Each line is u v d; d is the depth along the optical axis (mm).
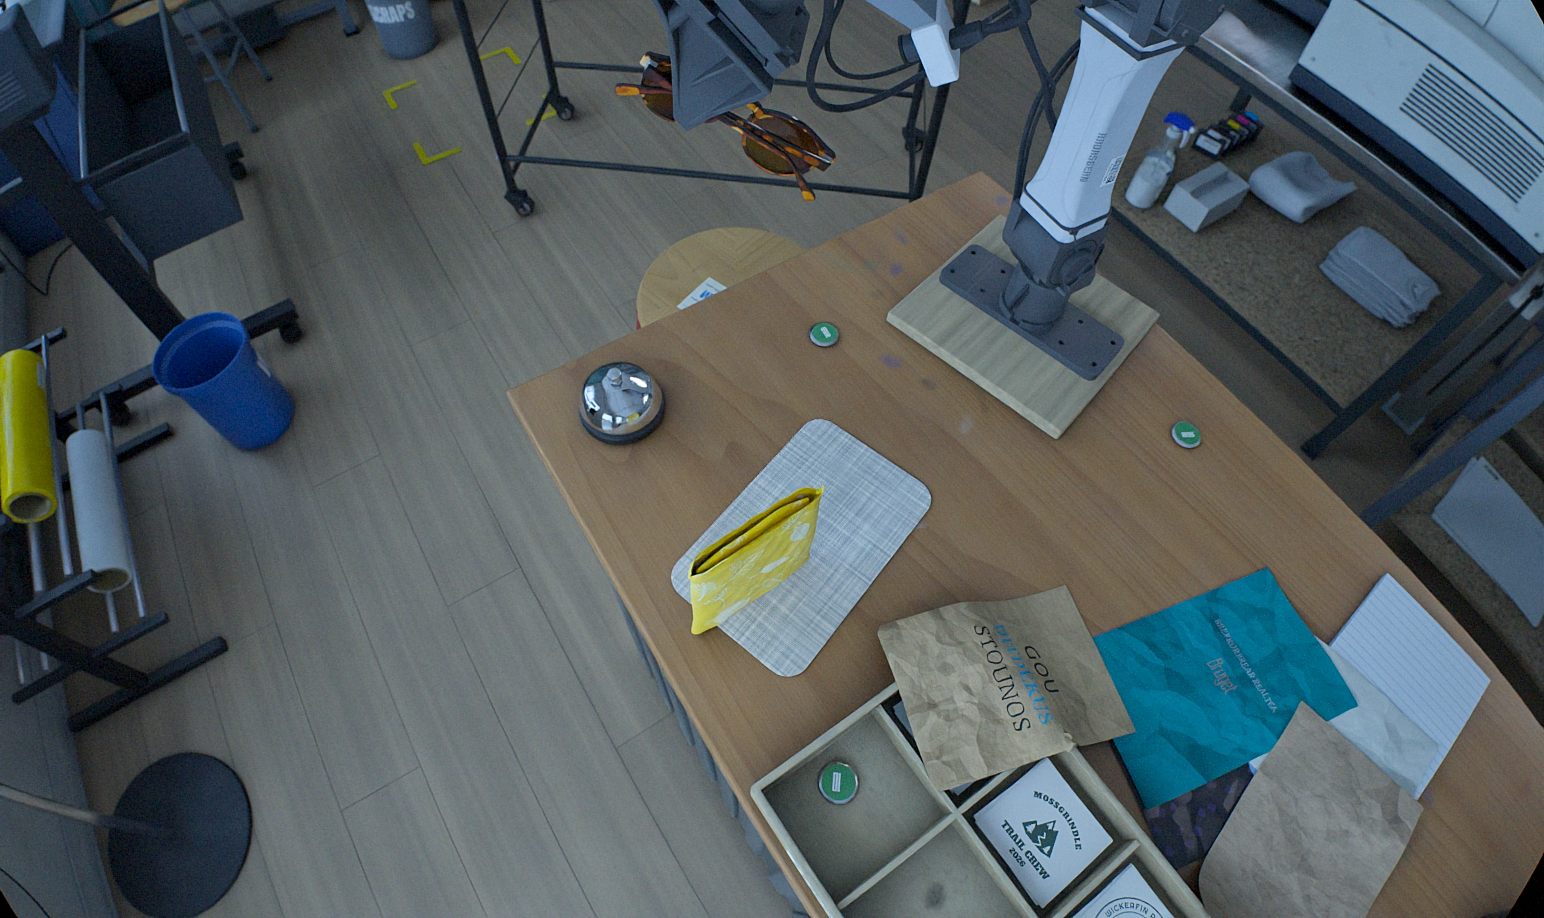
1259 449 743
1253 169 2232
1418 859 536
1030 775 564
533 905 1357
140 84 1975
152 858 1331
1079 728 574
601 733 1529
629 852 1414
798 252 1338
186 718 1500
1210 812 562
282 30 2731
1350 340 1878
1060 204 634
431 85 2662
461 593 1675
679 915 1359
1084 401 749
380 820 1422
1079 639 635
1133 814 563
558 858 1403
